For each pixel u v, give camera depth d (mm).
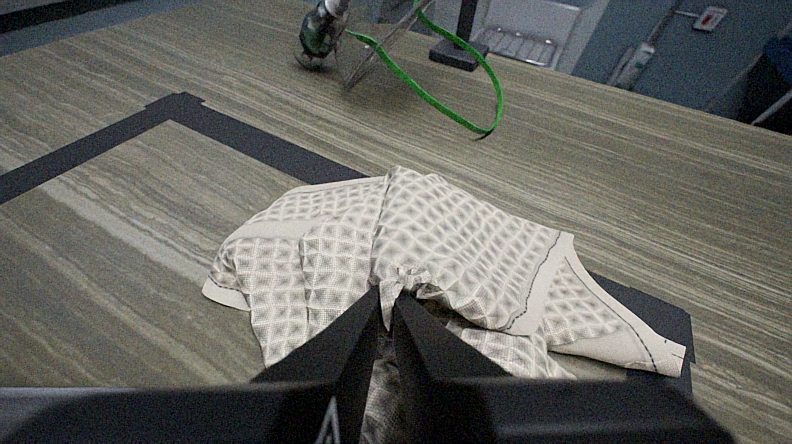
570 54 1850
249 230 158
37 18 426
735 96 1636
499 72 339
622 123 287
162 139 228
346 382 58
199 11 395
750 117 1670
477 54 280
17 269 155
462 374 53
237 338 141
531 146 253
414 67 333
